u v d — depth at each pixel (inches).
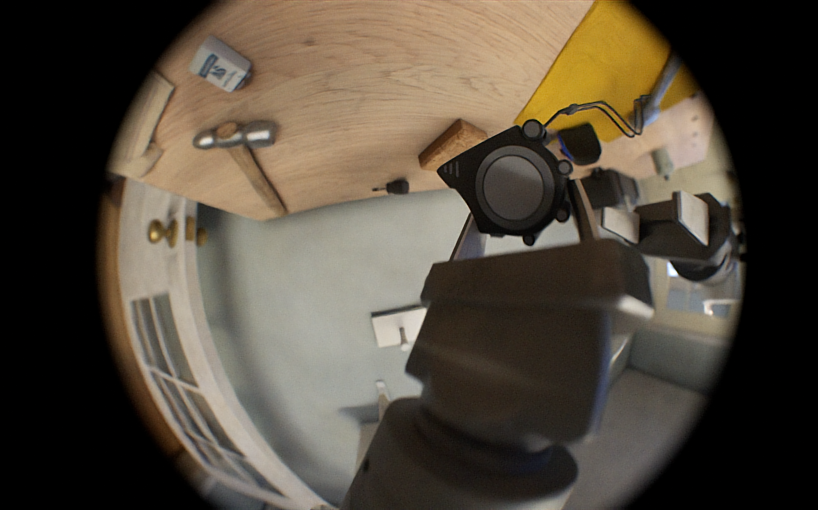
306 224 16.72
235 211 10.50
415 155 10.93
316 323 16.57
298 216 16.55
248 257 15.14
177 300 5.83
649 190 24.36
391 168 12.21
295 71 3.06
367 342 17.52
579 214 2.41
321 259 16.95
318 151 7.98
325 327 16.74
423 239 18.94
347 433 16.22
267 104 3.76
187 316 6.05
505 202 4.03
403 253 18.52
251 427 7.14
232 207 9.66
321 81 3.90
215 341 13.14
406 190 14.10
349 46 2.90
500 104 6.37
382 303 17.97
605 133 6.92
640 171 11.93
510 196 3.86
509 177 3.68
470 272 3.08
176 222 5.88
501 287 2.43
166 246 5.62
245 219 15.10
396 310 18.21
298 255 16.47
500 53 3.50
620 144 7.68
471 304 2.74
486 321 2.39
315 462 14.49
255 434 7.04
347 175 11.72
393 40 3.02
